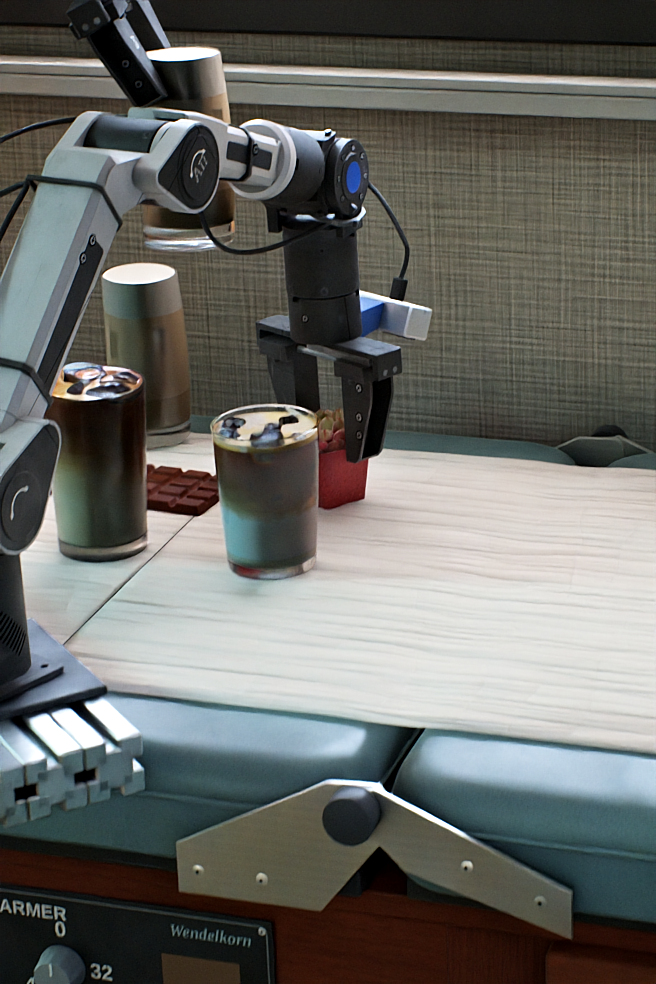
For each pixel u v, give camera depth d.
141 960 1.881
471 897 1.719
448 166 2.315
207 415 2.475
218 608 1.982
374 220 2.355
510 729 1.778
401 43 2.290
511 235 2.318
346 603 1.982
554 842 1.700
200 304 2.438
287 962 1.847
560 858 1.702
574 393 2.350
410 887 1.770
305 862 1.757
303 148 2.018
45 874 1.888
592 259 2.302
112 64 2.009
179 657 1.904
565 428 2.365
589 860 1.696
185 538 2.112
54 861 1.874
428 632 1.930
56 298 1.759
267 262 2.402
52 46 2.397
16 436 1.722
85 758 1.689
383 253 2.363
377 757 1.788
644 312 2.304
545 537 2.089
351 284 2.105
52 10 2.375
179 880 1.795
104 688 1.755
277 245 2.064
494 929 1.777
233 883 1.781
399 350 2.089
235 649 1.913
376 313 2.149
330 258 2.088
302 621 1.955
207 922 1.852
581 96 2.211
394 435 2.323
